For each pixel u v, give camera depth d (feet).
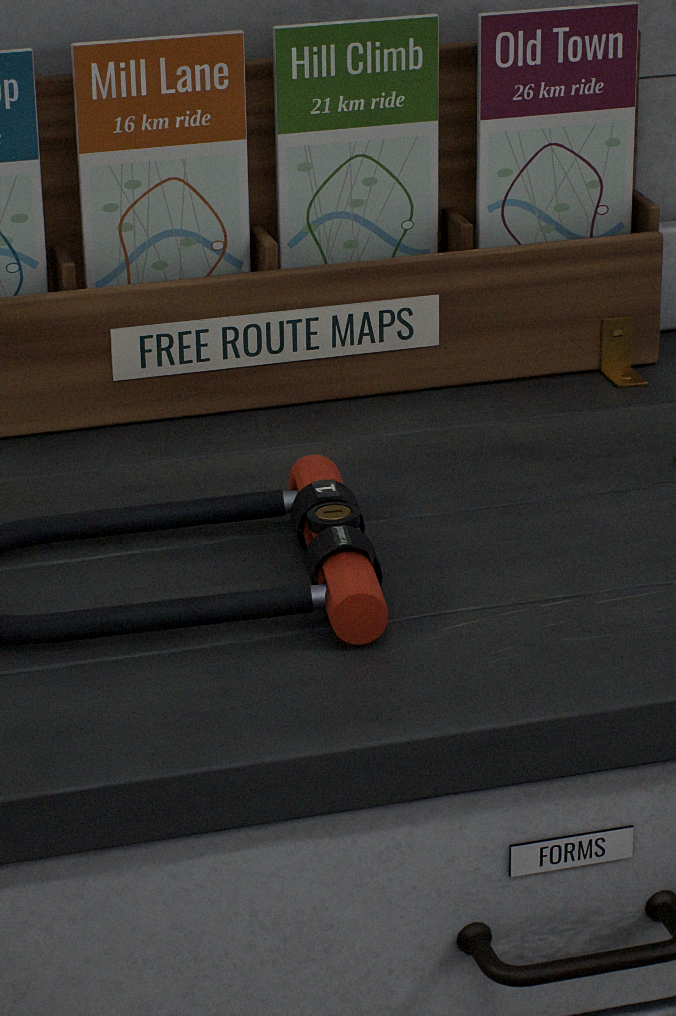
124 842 3.578
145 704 3.747
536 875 3.843
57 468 4.606
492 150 4.860
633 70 4.876
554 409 4.842
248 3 4.791
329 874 3.739
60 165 4.717
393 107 4.798
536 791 3.783
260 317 4.775
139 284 4.699
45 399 4.726
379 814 3.721
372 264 4.803
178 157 4.706
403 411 4.845
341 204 4.846
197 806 3.588
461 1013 3.907
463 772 3.690
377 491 4.483
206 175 4.735
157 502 4.453
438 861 3.783
